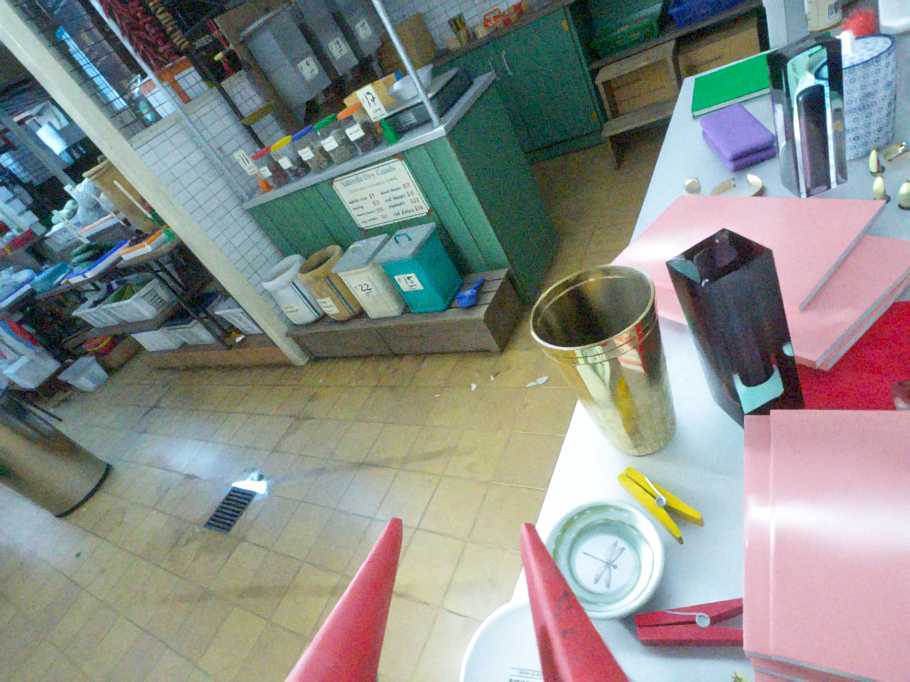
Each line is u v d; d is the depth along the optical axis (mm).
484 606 1349
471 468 1721
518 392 1882
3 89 4199
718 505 404
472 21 3278
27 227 4080
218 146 2523
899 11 689
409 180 2042
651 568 381
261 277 2674
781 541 315
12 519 3202
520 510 1511
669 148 867
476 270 2249
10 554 2865
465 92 2034
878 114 590
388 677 1332
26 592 2488
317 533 1841
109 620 2036
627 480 443
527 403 1819
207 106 2488
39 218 4450
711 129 776
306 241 2600
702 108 886
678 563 387
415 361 2355
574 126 3108
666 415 443
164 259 6224
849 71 568
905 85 686
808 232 533
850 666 260
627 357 382
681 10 2549
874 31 799
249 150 2656
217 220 2499
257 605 1726
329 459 2124
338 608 105
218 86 2497
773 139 689
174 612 1893
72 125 5456
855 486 318
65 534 2731
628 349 376
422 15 3380
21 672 2059
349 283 2243
